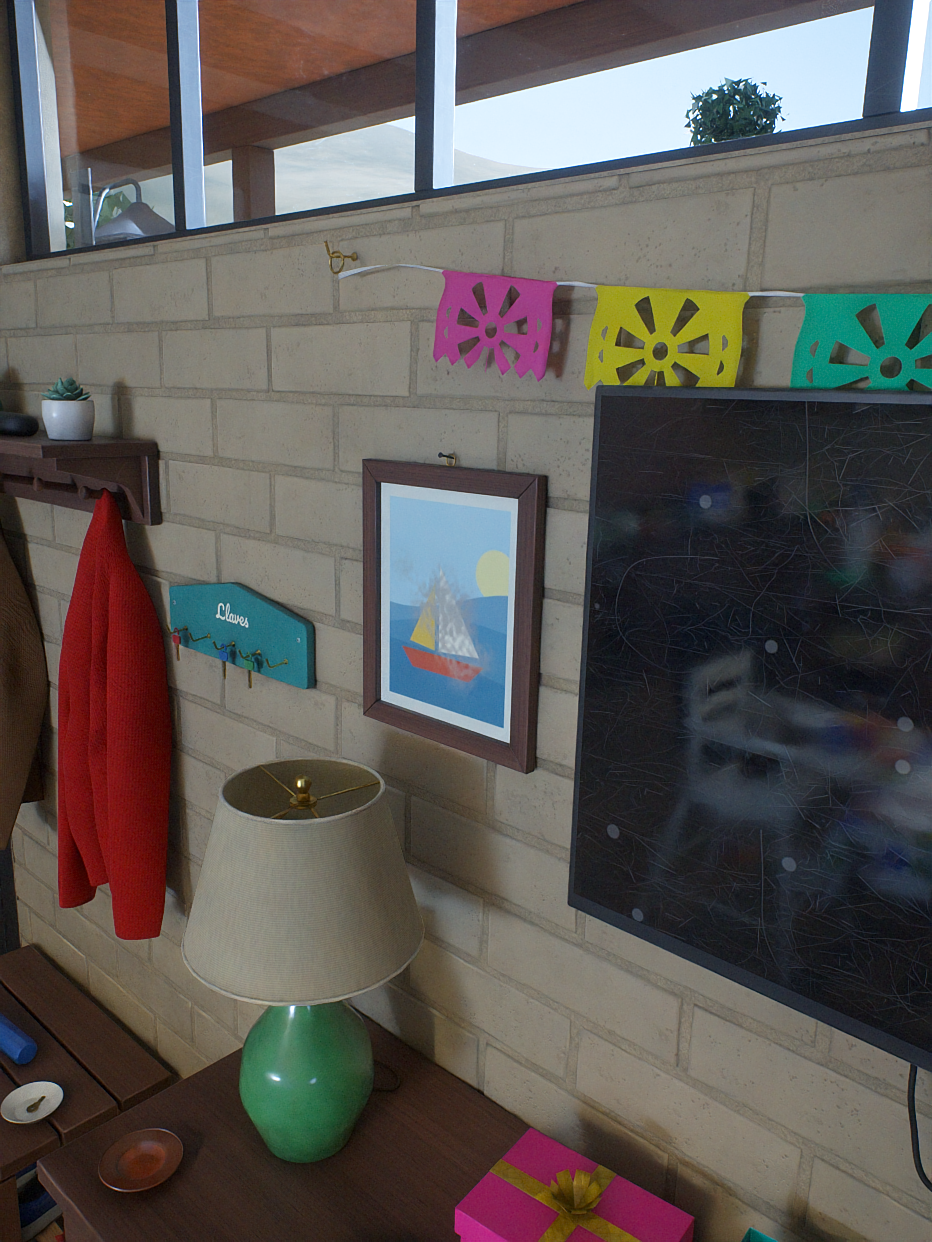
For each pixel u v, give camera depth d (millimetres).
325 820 1060
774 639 849
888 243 809
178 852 1829
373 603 1300
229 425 1496
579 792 1028
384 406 1258
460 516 1178
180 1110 1286
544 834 1179
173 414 1600
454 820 1287
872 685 797
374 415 1269
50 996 2176
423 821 1330
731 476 853
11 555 2034
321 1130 1166
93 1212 1125
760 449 830
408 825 1358
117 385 1710
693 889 949
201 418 1546
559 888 1178
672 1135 1119
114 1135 1240
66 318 1796
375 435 1274
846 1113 963
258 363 1423
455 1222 1037
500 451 1137
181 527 1637
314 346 1330
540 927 1213
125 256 1623
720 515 866
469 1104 1310
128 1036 2050
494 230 1089
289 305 1353
